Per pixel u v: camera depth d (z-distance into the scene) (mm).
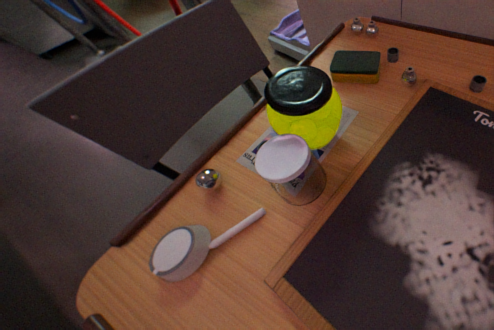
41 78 1774
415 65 470
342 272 253
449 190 300
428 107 388
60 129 1440
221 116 1427
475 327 220
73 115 402
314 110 272
